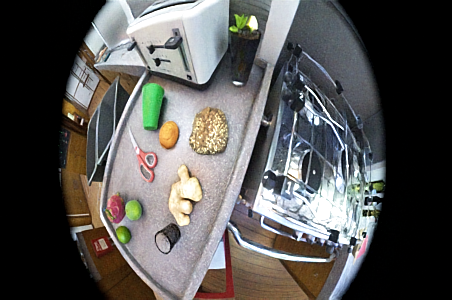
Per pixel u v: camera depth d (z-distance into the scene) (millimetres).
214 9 141
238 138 288
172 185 249
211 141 252
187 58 202
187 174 254
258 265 970
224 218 225
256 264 974
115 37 338
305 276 391
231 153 281
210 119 251
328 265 262
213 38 198
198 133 257
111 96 480
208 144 252
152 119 257
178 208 225
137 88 302
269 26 200
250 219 1087
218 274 957
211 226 248
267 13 174
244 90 317
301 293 765
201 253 232
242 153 251
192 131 276
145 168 264
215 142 252
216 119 256
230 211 228
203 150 259
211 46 208
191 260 229
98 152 340
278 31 198
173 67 247
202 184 268
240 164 246
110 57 471
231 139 288
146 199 258
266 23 202
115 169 273
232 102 308
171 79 310
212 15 148
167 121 300
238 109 304
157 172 273
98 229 488
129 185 264
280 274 915
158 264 219
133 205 211
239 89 317
